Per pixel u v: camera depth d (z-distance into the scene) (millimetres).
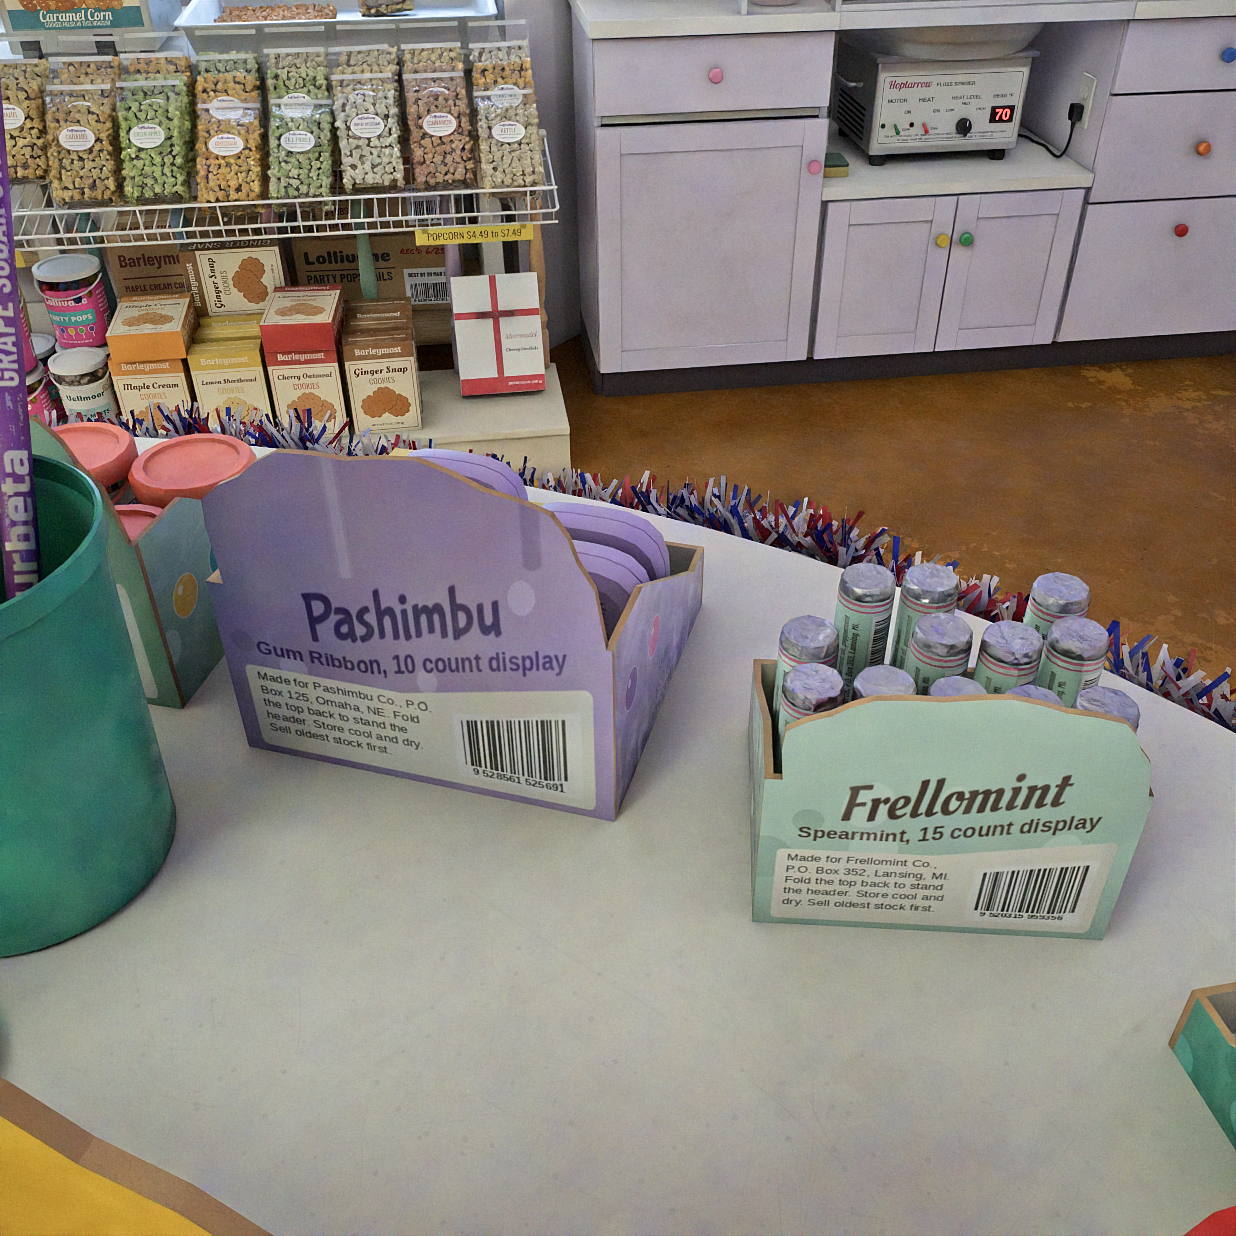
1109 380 3229
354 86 2463
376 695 493
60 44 2519
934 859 428
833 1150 382
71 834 425
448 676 474
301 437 787
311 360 2591
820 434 2995
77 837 428
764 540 705
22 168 2418
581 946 447
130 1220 123
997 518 2674
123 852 450
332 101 2620
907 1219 364
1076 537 2610
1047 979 433
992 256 3005
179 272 3003
